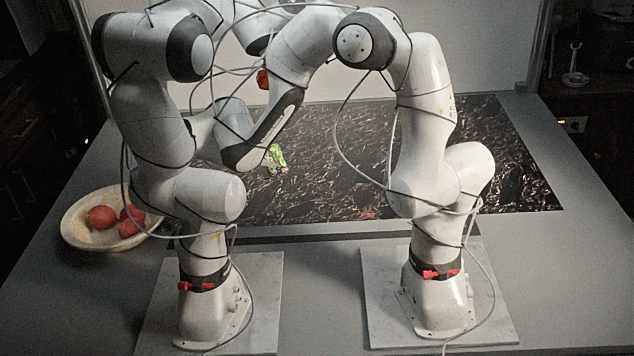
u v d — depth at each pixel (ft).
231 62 6.850
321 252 4.831
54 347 4.163
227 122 3.978
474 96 7.016
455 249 3.907
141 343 4.093
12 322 4.394
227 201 3.540
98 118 10.426
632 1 8.096
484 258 4.593
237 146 3.887
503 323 4.037
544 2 6.310
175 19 2.979
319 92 7.106
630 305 4.151
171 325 4.215
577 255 4.610
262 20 4.086
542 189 5.363
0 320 4.419
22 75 8.058
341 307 4.305
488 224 4.997
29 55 8.347
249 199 5.525
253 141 3.848
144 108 2.965
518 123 6.411
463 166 3.579
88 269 4.840
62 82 9.133
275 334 4.082
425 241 3.851
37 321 4.385
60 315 4.422
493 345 3.924
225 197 3.531
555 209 5.106
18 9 7.999
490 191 5.388
